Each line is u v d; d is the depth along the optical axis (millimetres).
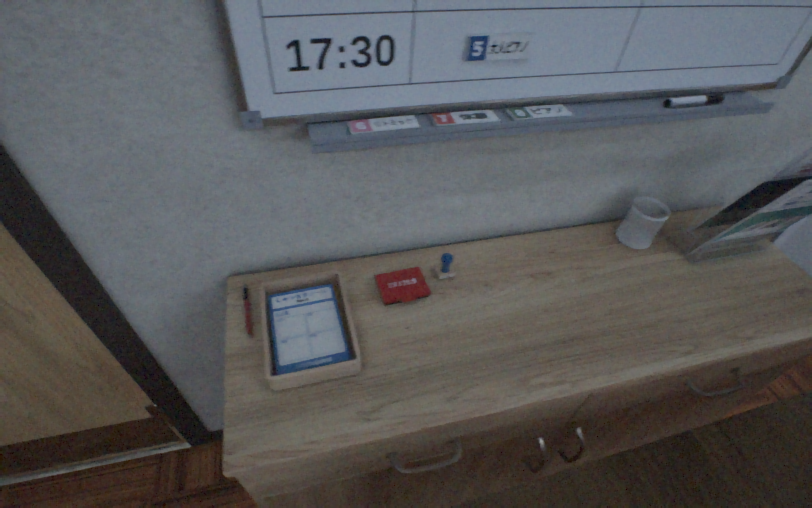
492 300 884
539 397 737
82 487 1319
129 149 662
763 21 753
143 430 1298
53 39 535
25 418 1112
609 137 886
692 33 738
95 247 778
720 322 867
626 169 969
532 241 1014
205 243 834
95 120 619
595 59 731
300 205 823
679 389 923
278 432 678
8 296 813
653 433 1178
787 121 980
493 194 926
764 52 804
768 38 782
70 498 1296
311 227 870
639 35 717
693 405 1060
